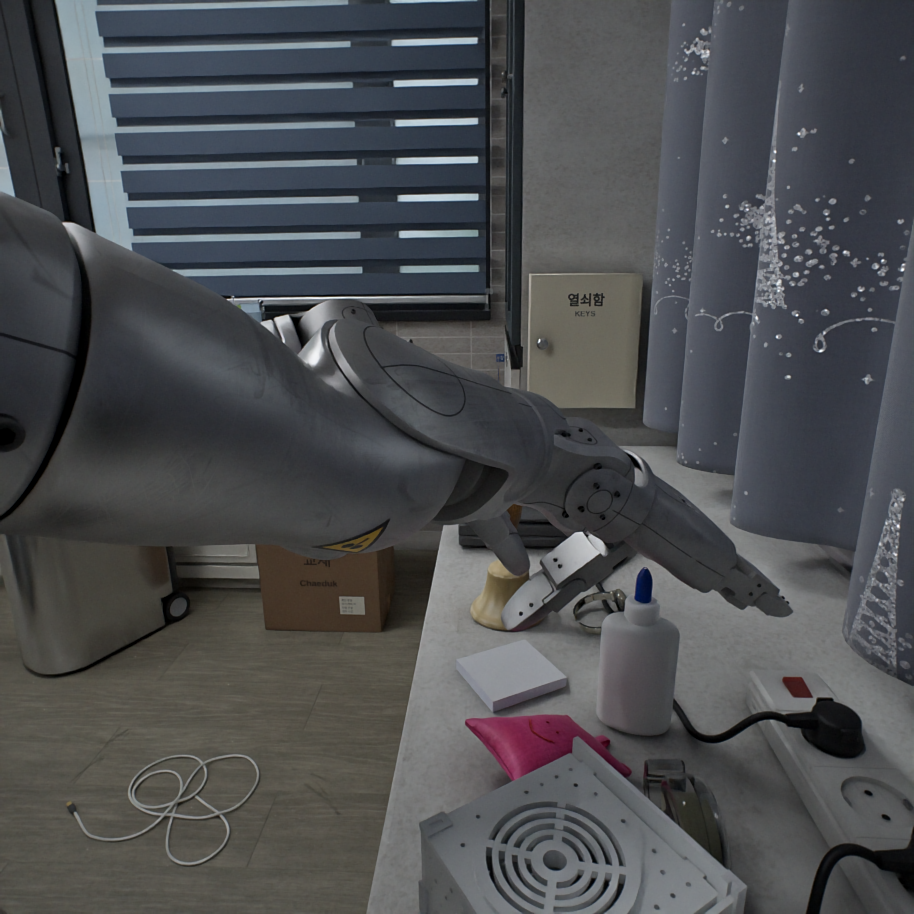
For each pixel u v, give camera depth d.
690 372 0.966
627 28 1.191
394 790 0.466
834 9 0.592
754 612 0.697
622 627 0.495
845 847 0.350
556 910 0.274
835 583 0.758
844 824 0.394
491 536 0.443
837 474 0.690
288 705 1.663
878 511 0.486
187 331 0.132
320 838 1.271
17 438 0.104
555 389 1.322
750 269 0.875
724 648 0.633
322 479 0.165
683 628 0.669
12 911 1.142
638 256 1.305
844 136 0.610
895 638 0.480
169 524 0.143
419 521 0.208
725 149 0.859
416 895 0.387
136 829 1.299
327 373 0.190
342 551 0.202
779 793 0.458
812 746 0.453
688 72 1.046
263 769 1.449
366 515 0.184
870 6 0.578
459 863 0.295
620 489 0.354
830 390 0.672
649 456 1.273
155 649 1.915
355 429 0.179
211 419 0.134
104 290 0.119
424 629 0.675
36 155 2.280
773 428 0.709
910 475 0.456
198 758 1.477
